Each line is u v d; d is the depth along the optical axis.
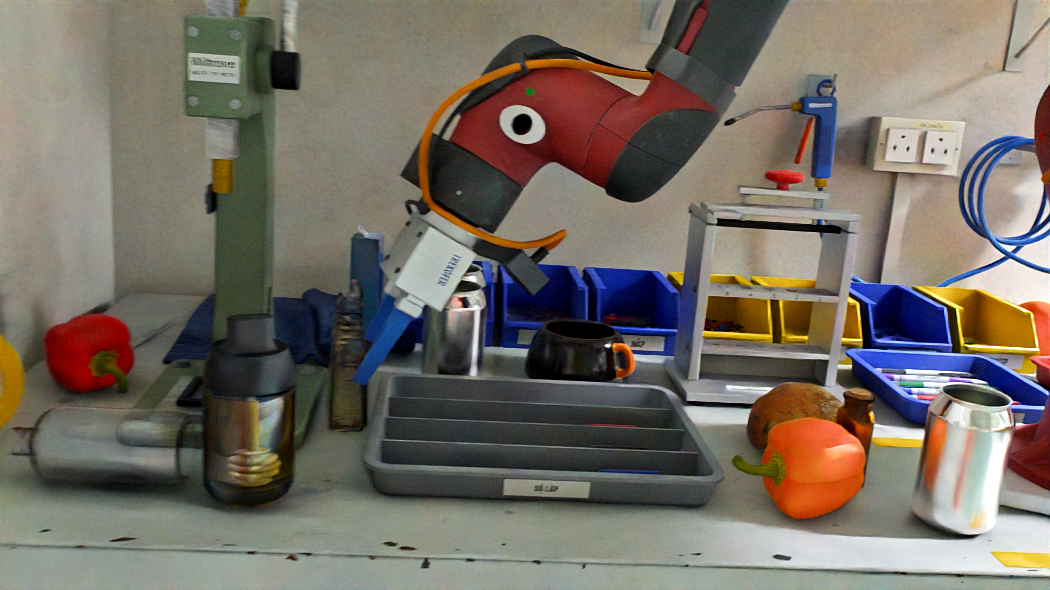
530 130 0.863
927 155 1.381
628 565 0.739
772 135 1.402
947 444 0.801
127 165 1.351
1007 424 0.791
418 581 0.730
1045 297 1.492
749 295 1.093
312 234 1.392
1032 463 0.913
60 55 1.154
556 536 0.765
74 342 0.956
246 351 0.750
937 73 1.397
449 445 0.859
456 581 0.732
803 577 0.751
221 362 0.736
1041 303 1.373
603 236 1.422
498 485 0.811
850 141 1.412
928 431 0.820
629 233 1.423
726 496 0.859
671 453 0.876
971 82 1.403
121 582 0.713
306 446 0.897
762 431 0.956
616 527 0.787
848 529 0.814
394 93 1.352
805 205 1.431
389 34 1.332
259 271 0.975
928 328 1.338
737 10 0.781
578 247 1.423
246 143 0.941
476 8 1.332
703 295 1.090
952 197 1.443
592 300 1.277
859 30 1.374
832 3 1.363
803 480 0.808
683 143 0.829
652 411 0.981
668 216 1.421
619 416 0.979
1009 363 1.291
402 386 1.016
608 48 1.357
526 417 0.973
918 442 1.020
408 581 0.729
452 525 0.770
